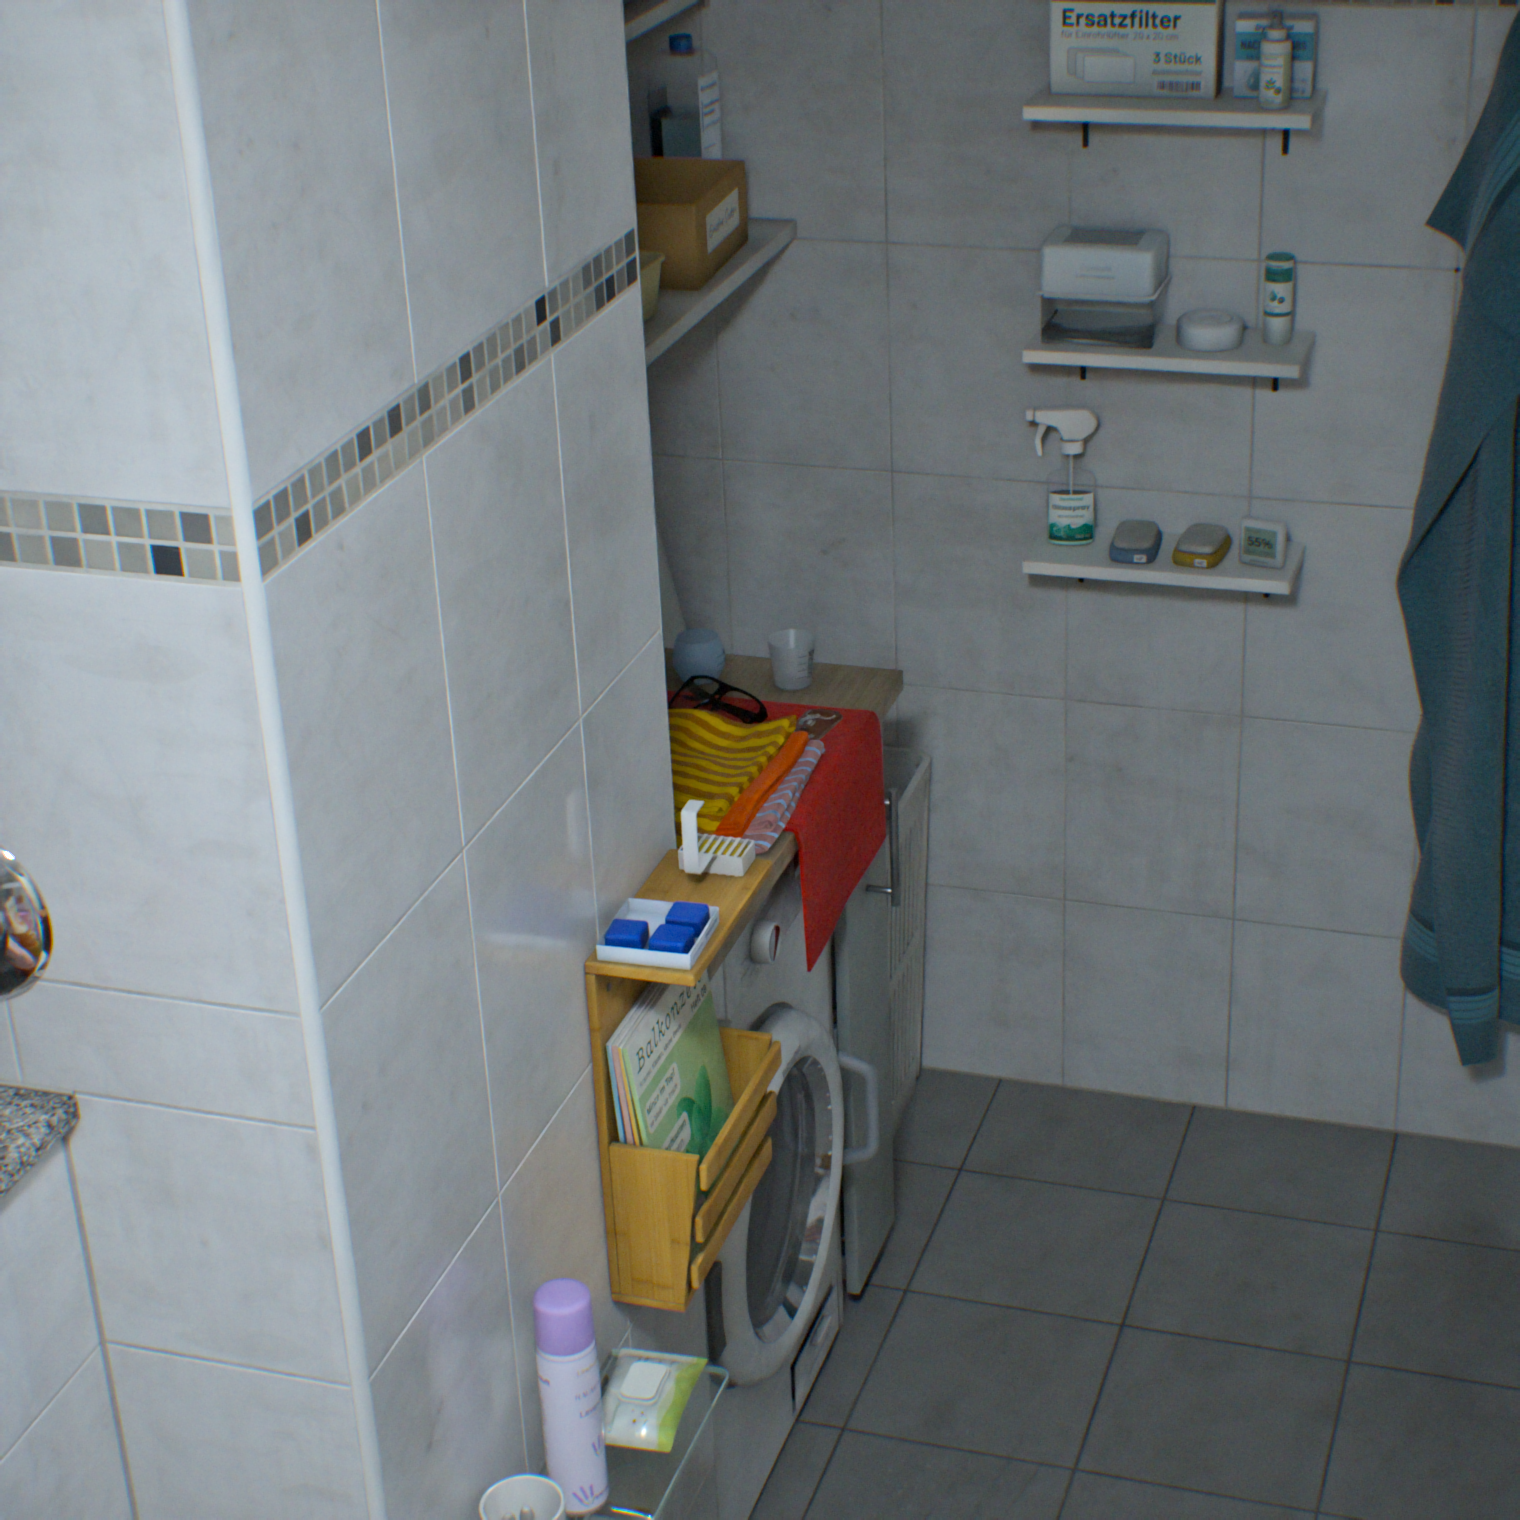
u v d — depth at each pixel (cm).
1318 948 401.0
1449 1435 348.7
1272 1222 391.1
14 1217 201.6
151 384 175.4
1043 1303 376.3
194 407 175.2
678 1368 254.2
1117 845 403.6
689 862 253.3
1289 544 373.6
